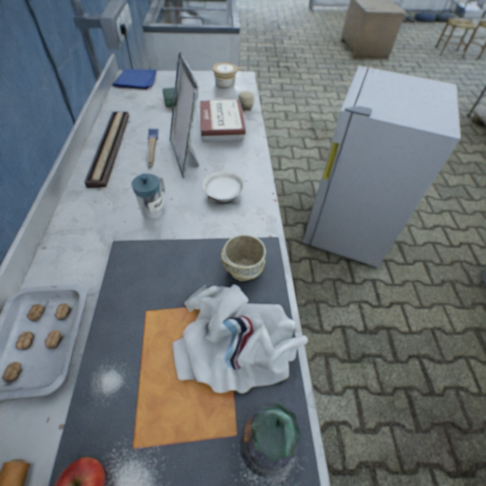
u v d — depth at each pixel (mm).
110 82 1322
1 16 1083
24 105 1209
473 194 2267
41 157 1318
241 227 849
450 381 1429
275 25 4444
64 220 842
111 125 1129
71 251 777
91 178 942
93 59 1654
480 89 3376
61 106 1502
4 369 594
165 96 1230
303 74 3451
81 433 514
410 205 1436
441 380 1430
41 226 794
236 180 943
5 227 1066
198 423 529
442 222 2075
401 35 4372
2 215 1059
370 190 1463
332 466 1211
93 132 1110
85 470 439
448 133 1179
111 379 569
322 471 513
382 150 1306
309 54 3817
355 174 1435
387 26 3525
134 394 555
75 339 609
